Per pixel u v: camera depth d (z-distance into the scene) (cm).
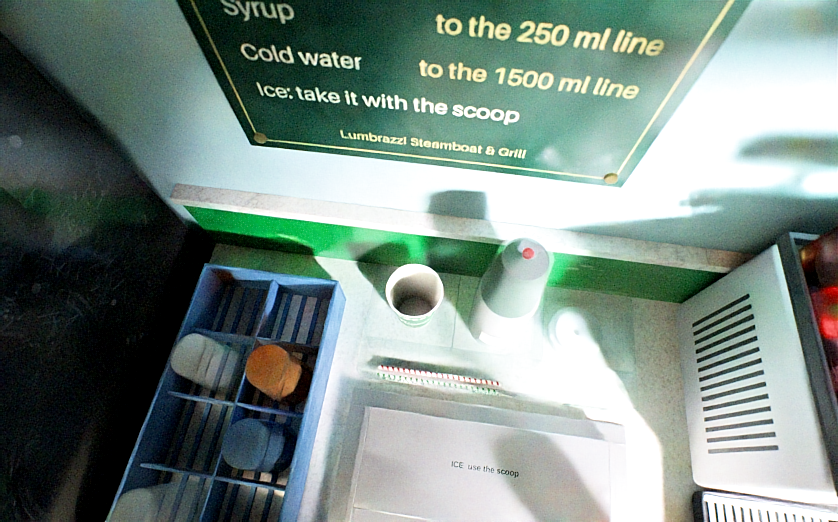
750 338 54.4
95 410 60.2
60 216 51.0
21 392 48.8
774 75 36.9
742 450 53.2
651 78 36.2
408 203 63.8
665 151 46.8
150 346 70.3
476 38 35.3
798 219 53.8
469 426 65.7
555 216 61.3
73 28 43.2
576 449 64.2
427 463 63.5
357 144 49.6
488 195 59.1
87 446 59.5
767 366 51.0
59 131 49.4
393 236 69.3
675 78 35.8
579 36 33.8
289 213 65.3
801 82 37.1
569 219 61.4
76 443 57.6
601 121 41.3
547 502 61.2
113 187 58.4
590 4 31.4
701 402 62.8
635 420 68.2
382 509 60.9
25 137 45.6
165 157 61.9
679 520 62.2
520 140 45.2
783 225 55.3
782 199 50.9
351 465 65.3
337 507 62.9
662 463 65.5
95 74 48.7
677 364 71.9
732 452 54.9
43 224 48.9
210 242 87.1
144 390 70.2
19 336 47.8
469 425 65.7
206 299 71.8
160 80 48.1
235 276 73.2
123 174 59.9
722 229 58.1
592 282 73.9
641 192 53.7
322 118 46.5
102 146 55.7
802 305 47.1
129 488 58.1
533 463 63.4
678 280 68.7
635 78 36.4
